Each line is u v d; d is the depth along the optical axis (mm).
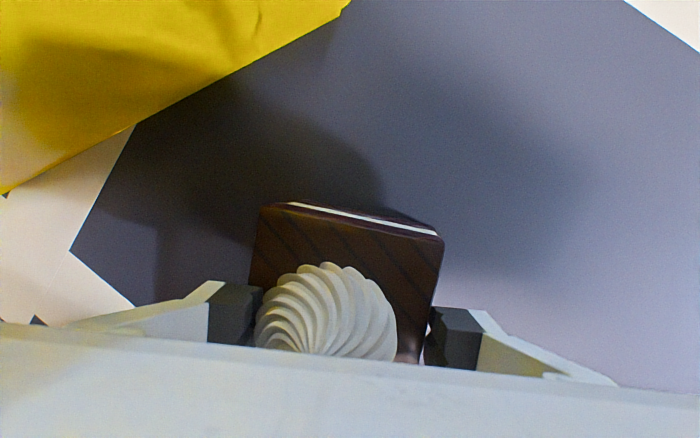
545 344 127
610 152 117
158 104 114
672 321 120
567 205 121
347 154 130
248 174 137
